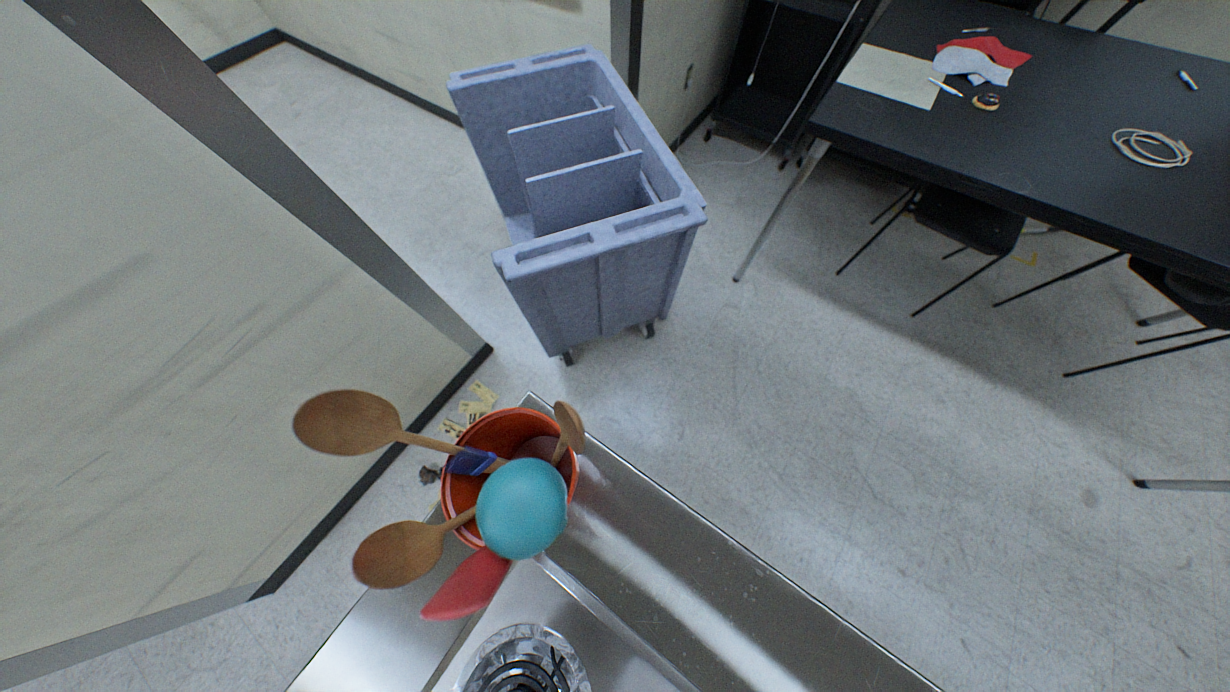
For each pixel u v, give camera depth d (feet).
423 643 1.449
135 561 2.464
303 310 2.527
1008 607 3.799
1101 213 2.534
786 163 6.750
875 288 5.695
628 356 5.212
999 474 4.405
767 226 4.469
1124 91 3.206
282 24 8.999
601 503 1.678
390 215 6.597
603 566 1.563
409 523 0.966
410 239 6.318
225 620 3.840
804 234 6.235
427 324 3.737
